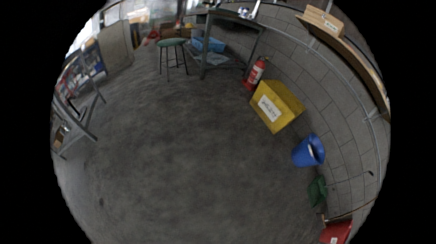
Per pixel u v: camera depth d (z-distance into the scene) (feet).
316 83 1.965
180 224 1.360
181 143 2.280
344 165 1.416
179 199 1.651
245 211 1.732
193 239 1.215
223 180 2.039
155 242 0.921
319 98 2.048
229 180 2.060
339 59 0.892
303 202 1.910
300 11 0.905
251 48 3.644
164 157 2.025
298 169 2.480
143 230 1.005
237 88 3.796
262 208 1.798
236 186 2.013
